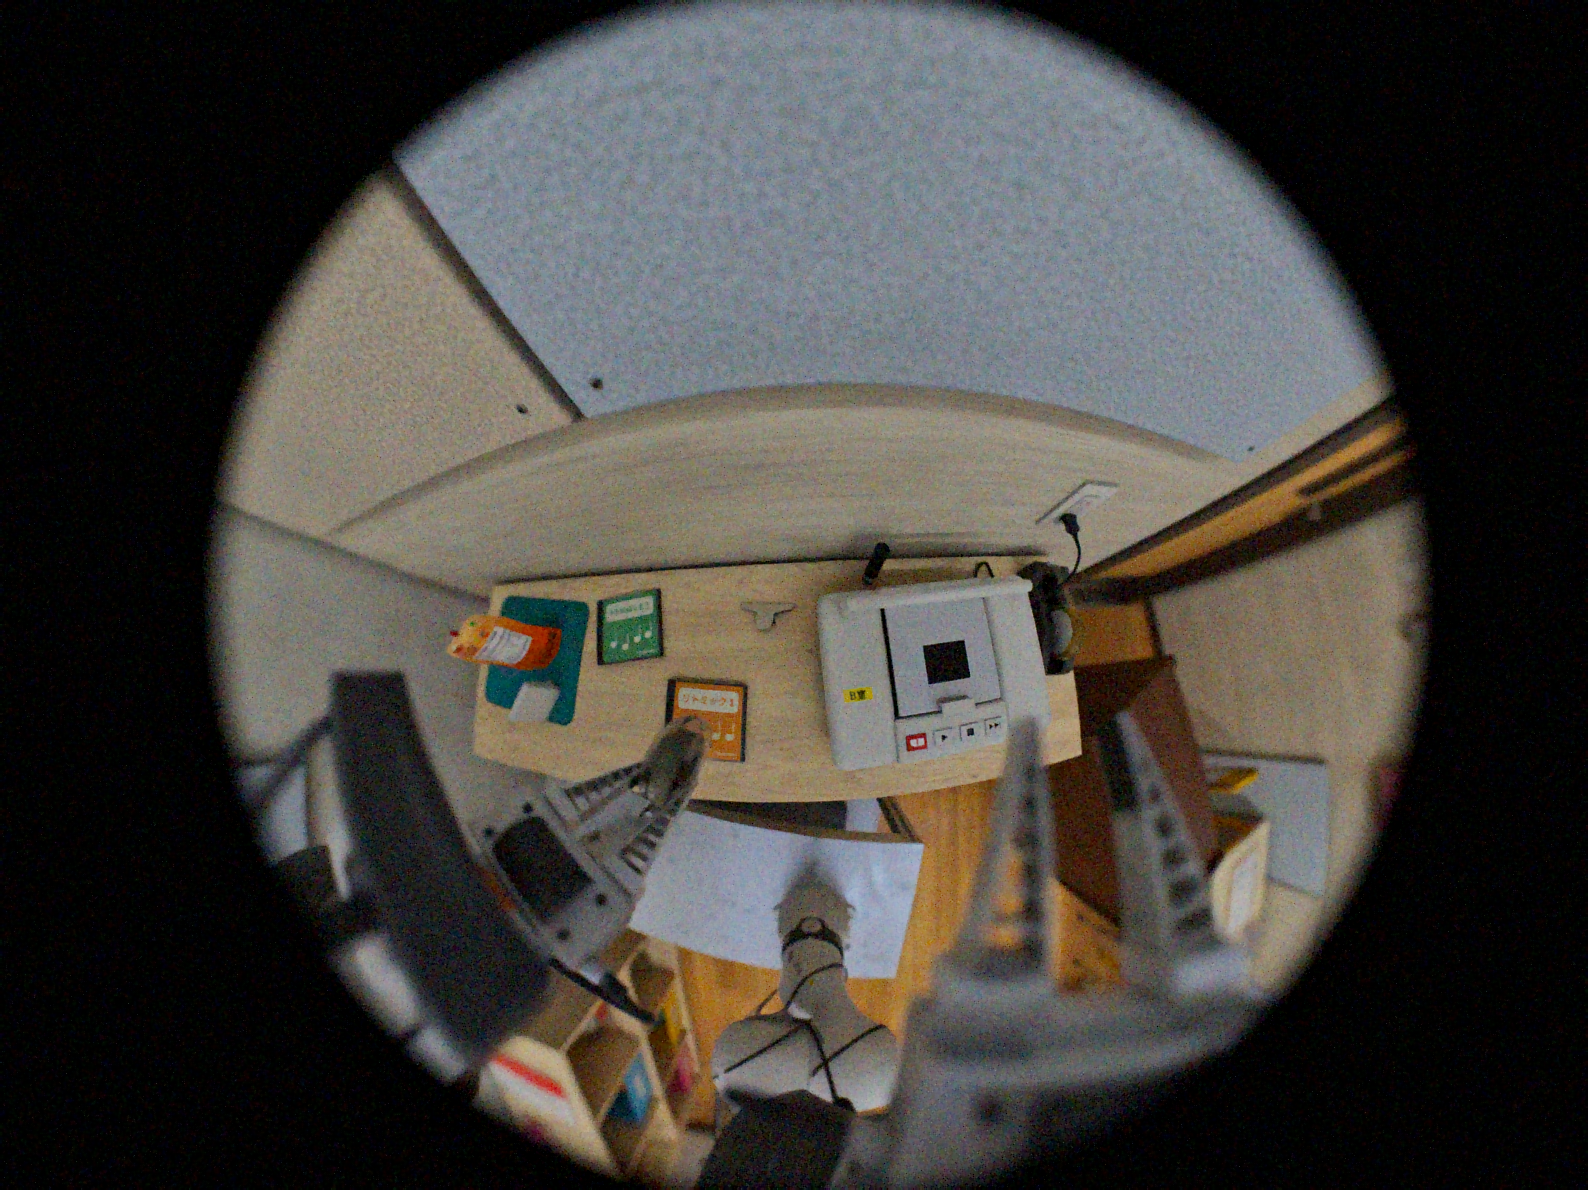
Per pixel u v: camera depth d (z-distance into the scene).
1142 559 0.847
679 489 0.315
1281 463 0.174
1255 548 0.557
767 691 0.465
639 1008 0.065
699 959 0.805
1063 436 0.236
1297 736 0.401
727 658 0.480
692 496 0.331
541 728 0.436
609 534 0.394
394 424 0.107
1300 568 0.442
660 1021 0.581
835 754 0.329
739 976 0.784
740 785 0.422
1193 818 0.389
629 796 0.549
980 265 0.094
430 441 0.136
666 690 0.464
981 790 1.034
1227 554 0.675
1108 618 1.231
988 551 0.531
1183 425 0.157
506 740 0.424
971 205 0.069
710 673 0.473
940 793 1.038
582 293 0.093
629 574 0.524
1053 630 0.415
